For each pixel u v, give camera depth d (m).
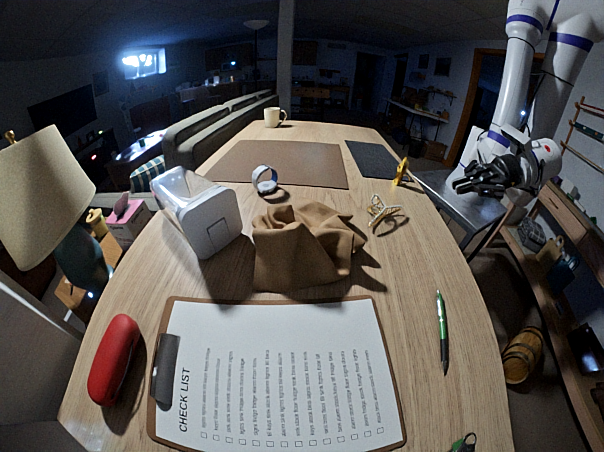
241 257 0.323
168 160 0.646
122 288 0.242
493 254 1.344
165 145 0.602
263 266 0.281
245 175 0.528
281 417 0.151
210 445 0.106
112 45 1.148
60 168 0.159
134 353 0.171
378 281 0.302
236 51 4.554
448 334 0.227
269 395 0.170
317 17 2.389
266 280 0.279
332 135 0.863
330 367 0.200
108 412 0.082
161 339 0.186
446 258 0.341
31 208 0.098
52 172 0.138
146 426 0.095
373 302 0.270
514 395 0.427
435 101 2.894
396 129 3.384
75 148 1.444
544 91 0.189
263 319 0.243
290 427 0.142
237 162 0.592
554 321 0.481
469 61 1.657
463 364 0.186
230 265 0.309
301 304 0.265
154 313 0.226
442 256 0.345
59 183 0.160
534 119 0.281
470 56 1.585
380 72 5.100
